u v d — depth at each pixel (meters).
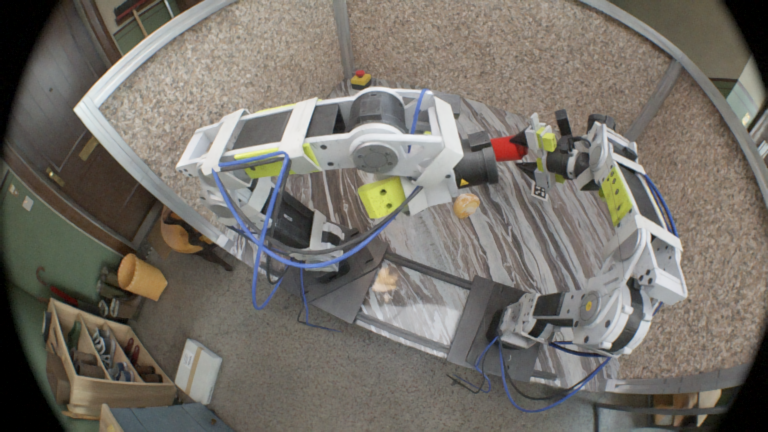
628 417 0.734
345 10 0.811
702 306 0.231
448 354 0.511
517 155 0.516
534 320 0.372
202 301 1.272
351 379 1.086
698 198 0.322
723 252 0.204
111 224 1.257
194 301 1.268
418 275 0.636
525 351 0.496
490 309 0.548
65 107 0.580
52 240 0.591
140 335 1.094
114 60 0.777
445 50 0.846
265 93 0.699
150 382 0.810
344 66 1.046
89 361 0.459
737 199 0.173
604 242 0.647
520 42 0.687
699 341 0.200
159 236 1.498
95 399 0.344
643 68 0.481
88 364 0.444
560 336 0.524
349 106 0.244
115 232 1.294
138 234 1.521
